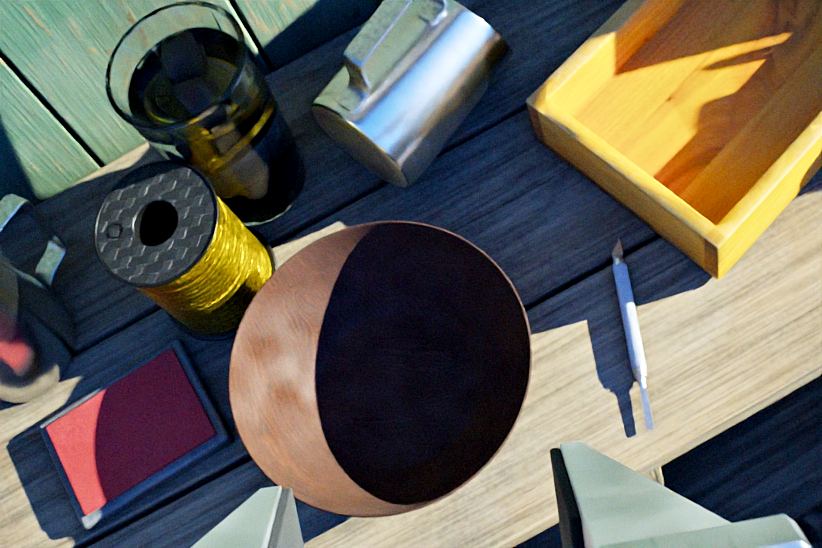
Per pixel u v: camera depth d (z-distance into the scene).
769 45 0.798
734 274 0.755
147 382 0.800
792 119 0.774
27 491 0.804
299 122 0.867
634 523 0.193
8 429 0.825
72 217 0.880
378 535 0.742
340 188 0.839
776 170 0.719
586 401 0.746
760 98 0.785
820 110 0.772
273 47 0.874
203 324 0.798
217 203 0.733
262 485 0.770
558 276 0.781
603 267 0.787
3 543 0.794
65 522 0.790
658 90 0.803
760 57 0.796
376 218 0.825
